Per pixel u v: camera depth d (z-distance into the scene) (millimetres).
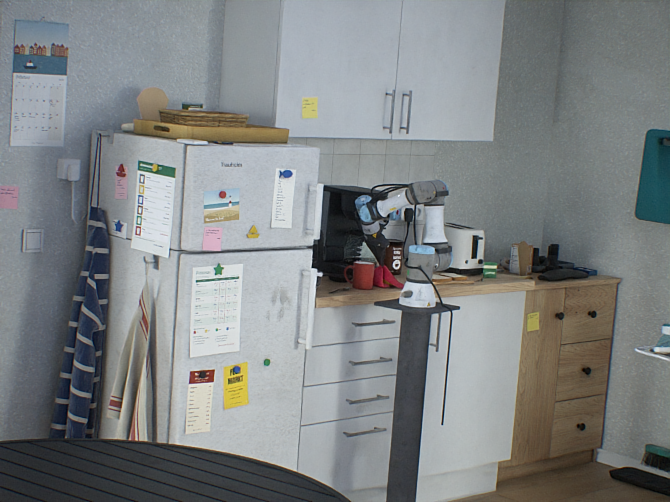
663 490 6310
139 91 5290
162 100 5227
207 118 4980
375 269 5559
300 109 5382
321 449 5363
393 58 5667
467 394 5877
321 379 5310
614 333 6697
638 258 6586
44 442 3776
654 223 6517
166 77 5362
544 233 6970
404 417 5203
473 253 5993
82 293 5039
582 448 6654
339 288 5427
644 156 6467
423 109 5822
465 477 6048
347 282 5585
